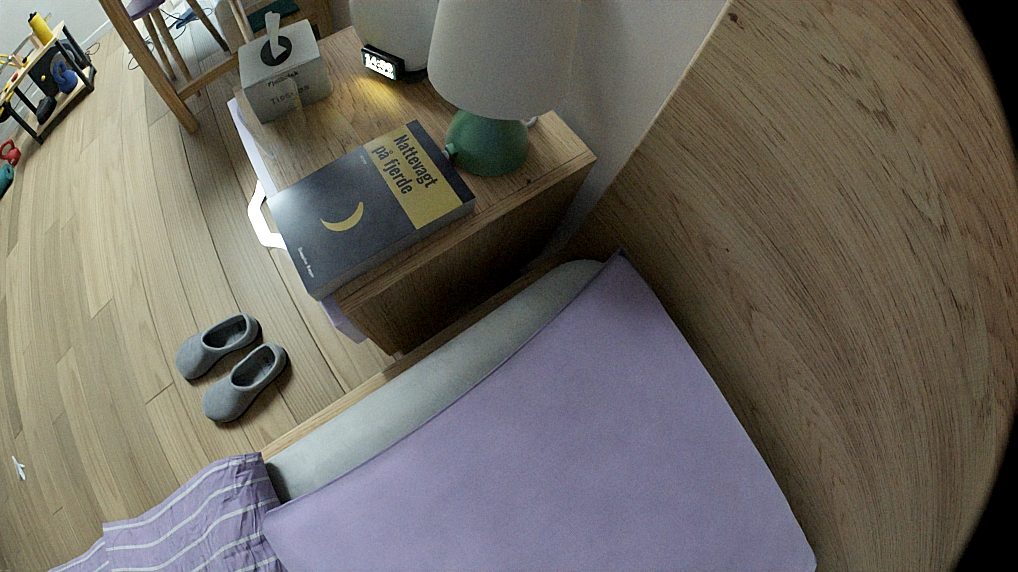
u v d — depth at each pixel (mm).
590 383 318
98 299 838
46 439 663
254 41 411
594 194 539
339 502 299
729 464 300
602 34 345
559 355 338
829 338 234
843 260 195
